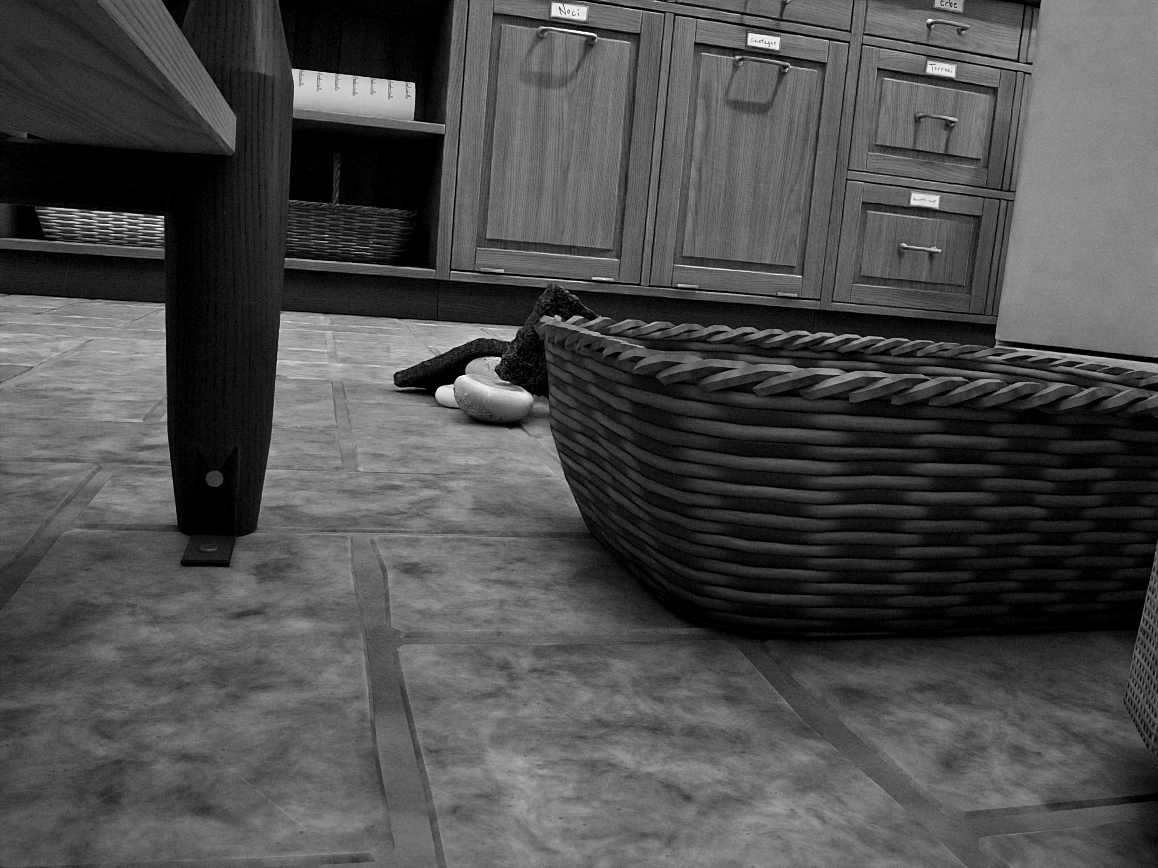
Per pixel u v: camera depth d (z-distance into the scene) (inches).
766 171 90.08
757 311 94.27
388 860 10.25
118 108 12.26
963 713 14.91
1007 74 94.11
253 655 14.83
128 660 14.24
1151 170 57.45
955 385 16.04
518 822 11.05
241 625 15.93
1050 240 60.22
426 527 22.53
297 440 30.89
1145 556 18.51
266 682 13.98
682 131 87.42
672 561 17.59
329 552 20.07
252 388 19.89
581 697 14.42
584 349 18.75
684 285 89.73
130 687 13.41
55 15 6.86
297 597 17.40
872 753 13.55
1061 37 58.87
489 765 12.26
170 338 19.60
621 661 15.87
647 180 87.44
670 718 13.98
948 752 13.59
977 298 97.58
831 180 91.64
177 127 14.10
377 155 98.68
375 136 88.48
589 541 22.52
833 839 11.20
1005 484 16.89
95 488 23.55
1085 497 17.54
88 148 18.61
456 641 16.28
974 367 27.42
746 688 15.21
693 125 87.84
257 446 20.30
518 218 85.43
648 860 10.53
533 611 17.75
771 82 88.71
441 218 83.74
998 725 14.57
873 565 16.84
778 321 94.97
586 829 11.03
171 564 18.48
